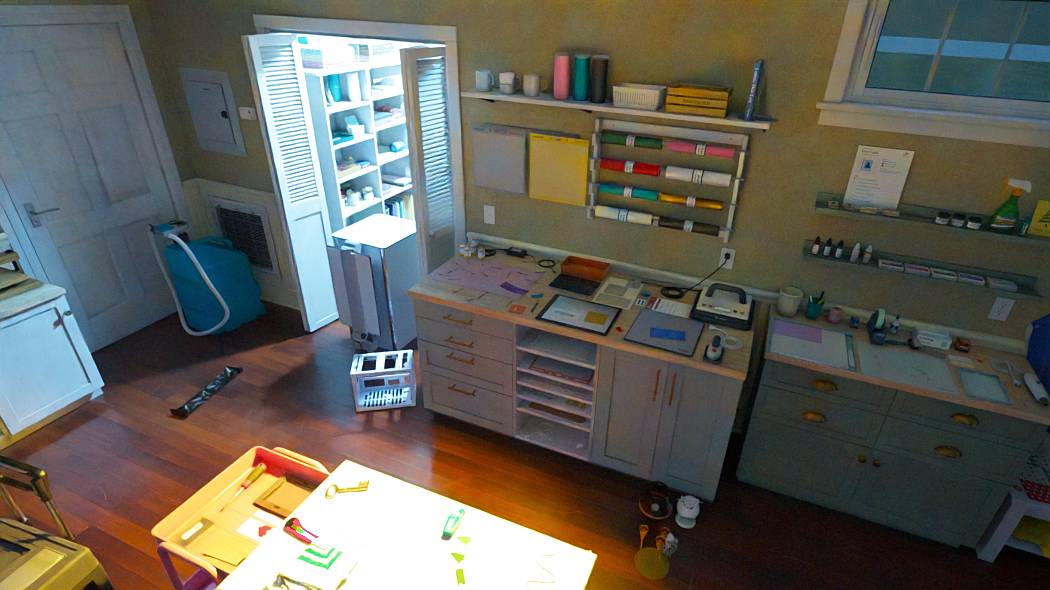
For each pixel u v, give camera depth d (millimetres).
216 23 3467
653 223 2925
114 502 2702
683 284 3010
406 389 3523
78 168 3460
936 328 2599
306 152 3618
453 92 3033
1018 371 2384
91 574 1699
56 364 3087
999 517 2483
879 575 2494
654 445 2703
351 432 3180
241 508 1844
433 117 3055
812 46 2324
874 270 2497
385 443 3113
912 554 2596
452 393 3112
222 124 3813
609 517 2722
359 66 3850
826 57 2322
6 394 2900
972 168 2296
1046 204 2250
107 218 3668
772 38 2366
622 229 3021
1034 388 2223
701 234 2863
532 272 3064
